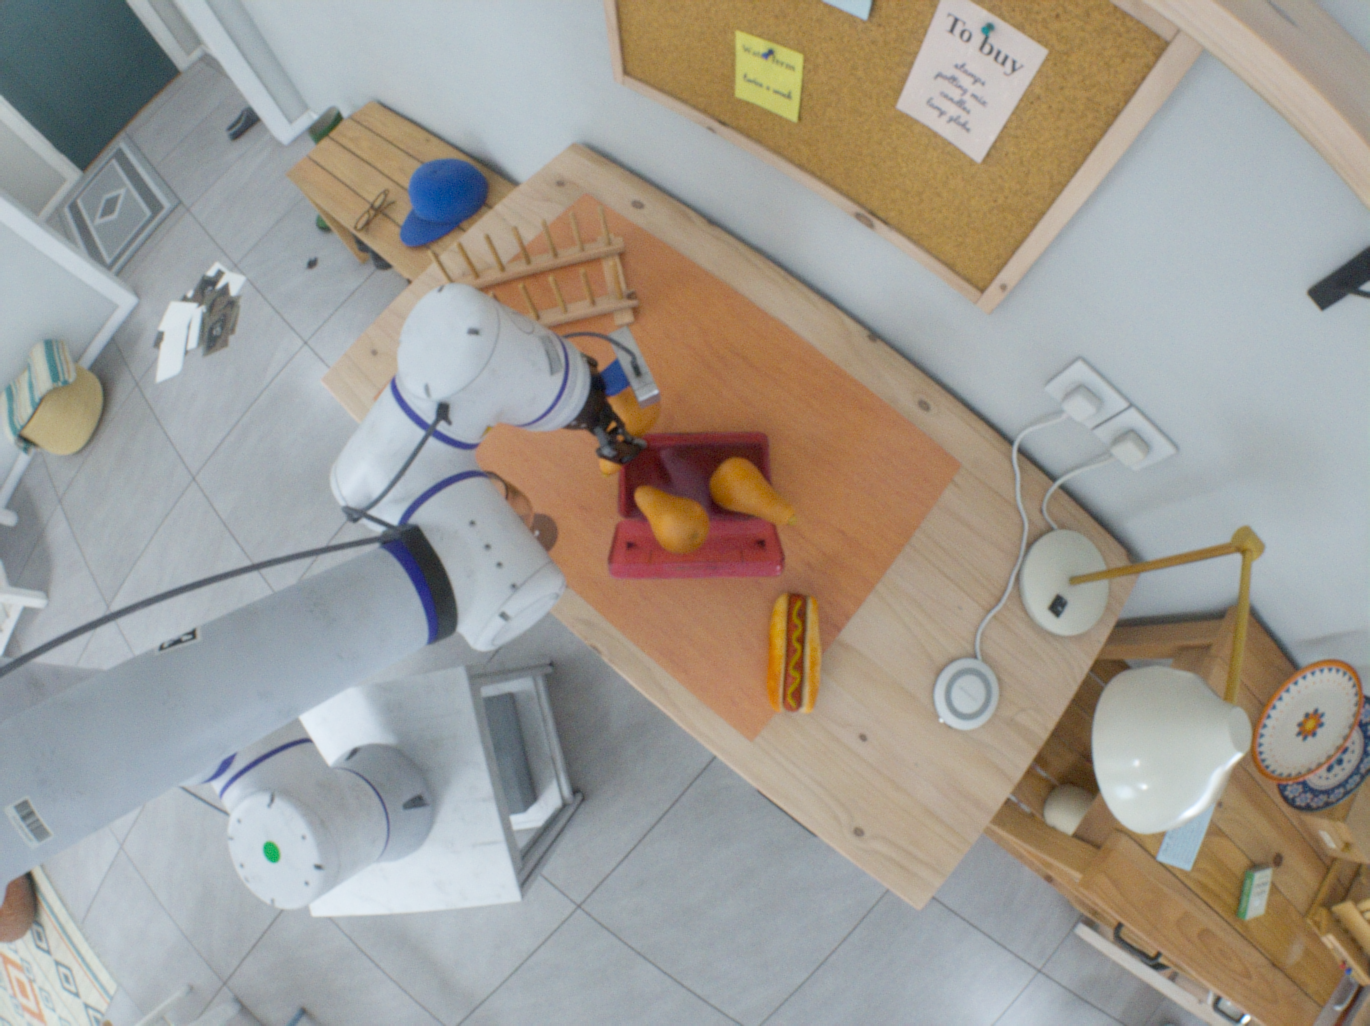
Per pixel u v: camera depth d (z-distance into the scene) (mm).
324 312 1693
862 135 553
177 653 279
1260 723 564
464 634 451
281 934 1268
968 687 716
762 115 622
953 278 629
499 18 756
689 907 1316
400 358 443
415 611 397
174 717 259
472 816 828
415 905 793
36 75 1352
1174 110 308
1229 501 552
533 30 740
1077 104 361
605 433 642
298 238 1769
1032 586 733
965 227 561
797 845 1350
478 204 1223
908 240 633
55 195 1897
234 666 295
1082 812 816
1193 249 386
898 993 1246
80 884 1246
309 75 1526
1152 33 266
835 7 434
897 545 767
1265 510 511
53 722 208
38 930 1164
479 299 423
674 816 1370
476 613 434
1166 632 780
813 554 766
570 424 602
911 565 762
